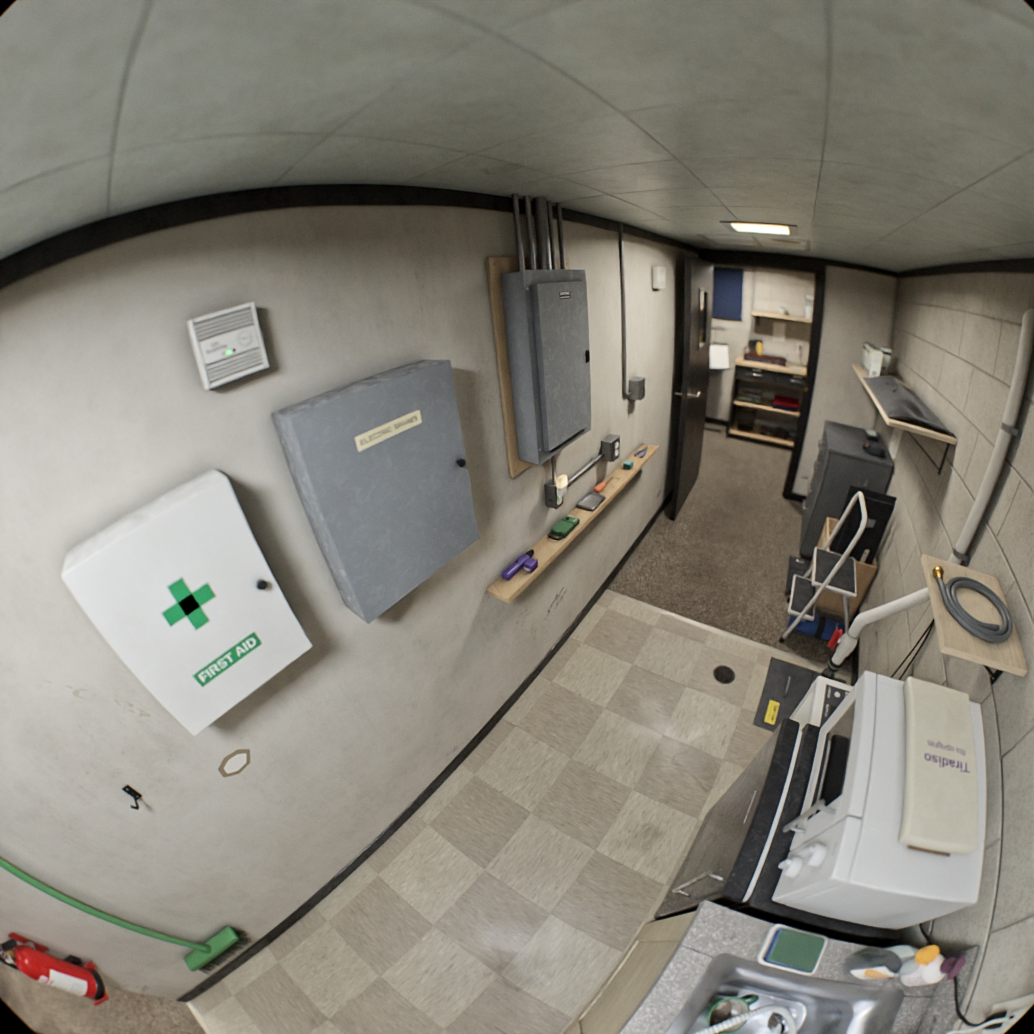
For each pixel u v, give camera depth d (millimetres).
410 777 1302
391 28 184
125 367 427
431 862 1178
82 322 342
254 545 612
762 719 1548
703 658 1919
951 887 191
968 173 231
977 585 598
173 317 469
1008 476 617
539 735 1669
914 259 1132
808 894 365
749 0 121
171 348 483
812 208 824
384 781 1183
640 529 2783
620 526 2406
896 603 1047
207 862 624
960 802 279
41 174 119
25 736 292
